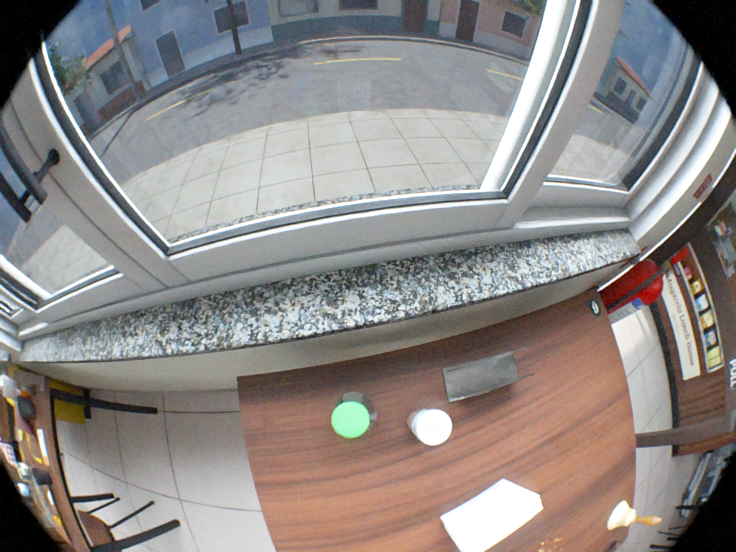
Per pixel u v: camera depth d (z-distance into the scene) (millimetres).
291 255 268
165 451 825
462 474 290
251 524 709
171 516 635
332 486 286
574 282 521
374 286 298
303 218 232
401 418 335
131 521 510
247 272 270
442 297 292
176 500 698
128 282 223
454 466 297
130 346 252
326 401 346
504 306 525
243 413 331
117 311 261
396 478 293
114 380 589
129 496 614
